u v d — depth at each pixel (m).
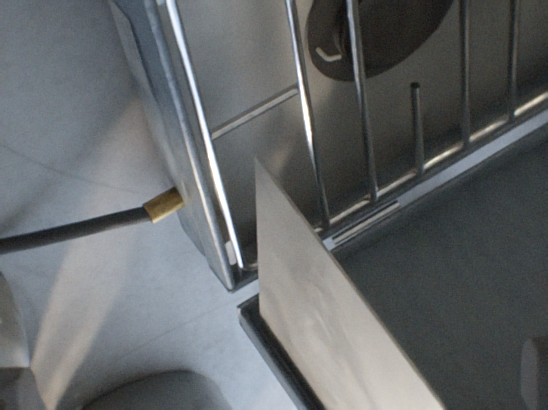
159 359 0.940
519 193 0.845
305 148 0.763
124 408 0.920
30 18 0.656
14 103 0.690
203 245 0.777
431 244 0.830
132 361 0.922
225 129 0.668
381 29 0.695
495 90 0.833
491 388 0.783
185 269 0.880
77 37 0.682
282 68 0.701
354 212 0.806
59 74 0.693
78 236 0.756
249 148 0.733
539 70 0.845
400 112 0.791
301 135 0.752
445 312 0.808
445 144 0.829
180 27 0.599
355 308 0.593
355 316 0.599
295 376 0.779
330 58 0.695
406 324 0.805
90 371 0.902
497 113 0.838
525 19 0.796
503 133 0.831
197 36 0.648
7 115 0.693
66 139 0.730
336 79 0.729
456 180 0.825
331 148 0.777
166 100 0.651
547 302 0.808
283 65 0.700
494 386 0.784
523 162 0.856
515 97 0.793
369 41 0.697
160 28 0.598
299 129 0.747
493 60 0.808
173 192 0.757
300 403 0.763
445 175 0.983
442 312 0.808
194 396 0.947
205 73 0.670
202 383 0.970
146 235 0.831
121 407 0.921
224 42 0.662
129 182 0.786
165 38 0.605
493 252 0.826
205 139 0.665
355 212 0.806
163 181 0.803
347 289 0.589
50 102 0.704
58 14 0.664
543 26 0.812
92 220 0.754
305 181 0.786
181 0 0.625
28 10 0.652
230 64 0.676
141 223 0.819
